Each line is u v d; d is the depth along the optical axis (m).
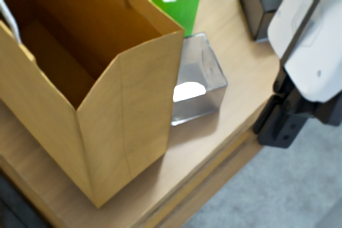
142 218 0.746
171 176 0.755
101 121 0.535
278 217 1.660
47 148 0.736
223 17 0.846
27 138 0.765
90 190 0.680
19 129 0.769
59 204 0.734
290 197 1.683
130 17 0.562
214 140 0.775
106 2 0.585
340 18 0.418
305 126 1.768
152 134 0.681
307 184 1.700
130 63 0.499
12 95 0.688
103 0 0.588
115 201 0.739
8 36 0.487
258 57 0.824
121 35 0.613
